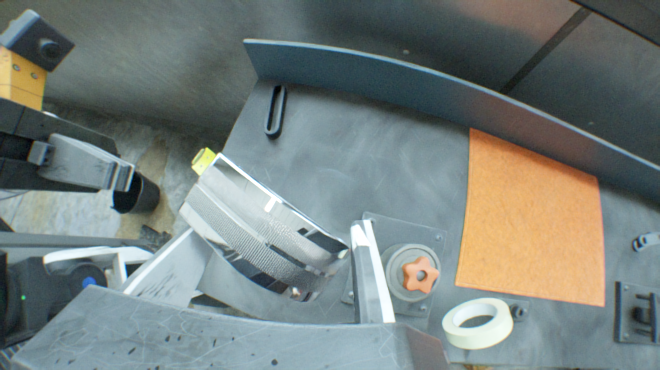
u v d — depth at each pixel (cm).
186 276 8.1
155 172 139.7
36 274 20.6
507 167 40.6
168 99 104.0
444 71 47.6
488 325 23.4
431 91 38.3
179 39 56.2
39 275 21.0
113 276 115.9
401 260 27.8
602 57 25.9
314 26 45.7
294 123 44.8
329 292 35.1
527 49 32.5
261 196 8.6
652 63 21.7
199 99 96.9
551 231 36.0
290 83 48.1
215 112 108.4
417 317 33.2
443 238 36.1
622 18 19.3
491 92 32.9
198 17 46.8
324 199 40.0
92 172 9.3
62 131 9.4
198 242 9.4
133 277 5.7
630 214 36.2
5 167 6.5
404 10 35.8
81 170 9.1
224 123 120.9
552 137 35.2
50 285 22.1
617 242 34.3
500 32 32.1
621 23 20.1
